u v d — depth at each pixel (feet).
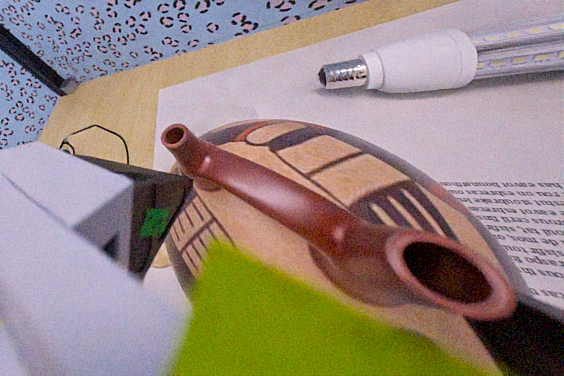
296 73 0.786
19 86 1.807
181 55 1.281
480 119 0.472
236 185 0.254
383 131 0.557
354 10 0.785
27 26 1.543
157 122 1.087
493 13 0.554
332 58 0.737
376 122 0.575
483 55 0.455
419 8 0.662
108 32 1.330
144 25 1.194
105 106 1.492
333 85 0.618
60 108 1.964
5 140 1.671
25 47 1.753
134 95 1.349
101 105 1.534
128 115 1.271
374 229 0.169
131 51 1.406
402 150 0.518
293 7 0.872
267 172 0.243
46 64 1.891
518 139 0.430
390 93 0.591
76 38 1.477
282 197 0.223
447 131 0.491
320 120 0.657
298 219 0.210
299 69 0.787
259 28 0.992
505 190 0.408
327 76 0.616
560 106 0.422
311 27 0.854
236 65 0.980
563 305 0.327
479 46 0.453
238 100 0.871
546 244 0.358
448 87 0.495
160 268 0.695
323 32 0.811
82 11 1.256
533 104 0.442
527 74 0.467
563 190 0.375
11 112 1.731
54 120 1.896
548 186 0.385
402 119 0.548
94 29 1.348
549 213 0.371
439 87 0.499
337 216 0.203
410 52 0.502
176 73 1.215
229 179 0.262
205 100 0.976
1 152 0.200
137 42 1.320
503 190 0.409
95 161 0.231
